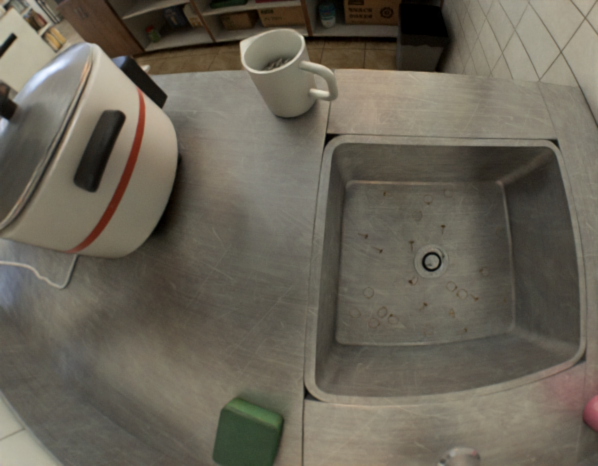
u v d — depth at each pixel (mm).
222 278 222
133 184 185
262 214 266
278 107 310
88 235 133
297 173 294
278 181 288
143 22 1584
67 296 153
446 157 353
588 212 255
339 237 395
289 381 164
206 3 1457
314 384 165
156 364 144
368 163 385
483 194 451
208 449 89
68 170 110
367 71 381
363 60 1628
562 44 419
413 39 1169
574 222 251
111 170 158
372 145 324
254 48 286
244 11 1590
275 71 251
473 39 935
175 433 91
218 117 337
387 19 1631
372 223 427
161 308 189
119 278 196
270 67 319
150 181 210
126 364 130
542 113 342
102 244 152
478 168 396
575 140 315
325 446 117
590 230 241
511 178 427
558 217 282
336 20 1719
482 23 837
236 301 209
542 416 115
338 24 1692
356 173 433
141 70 257
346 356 263
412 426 134
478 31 880
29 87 107
